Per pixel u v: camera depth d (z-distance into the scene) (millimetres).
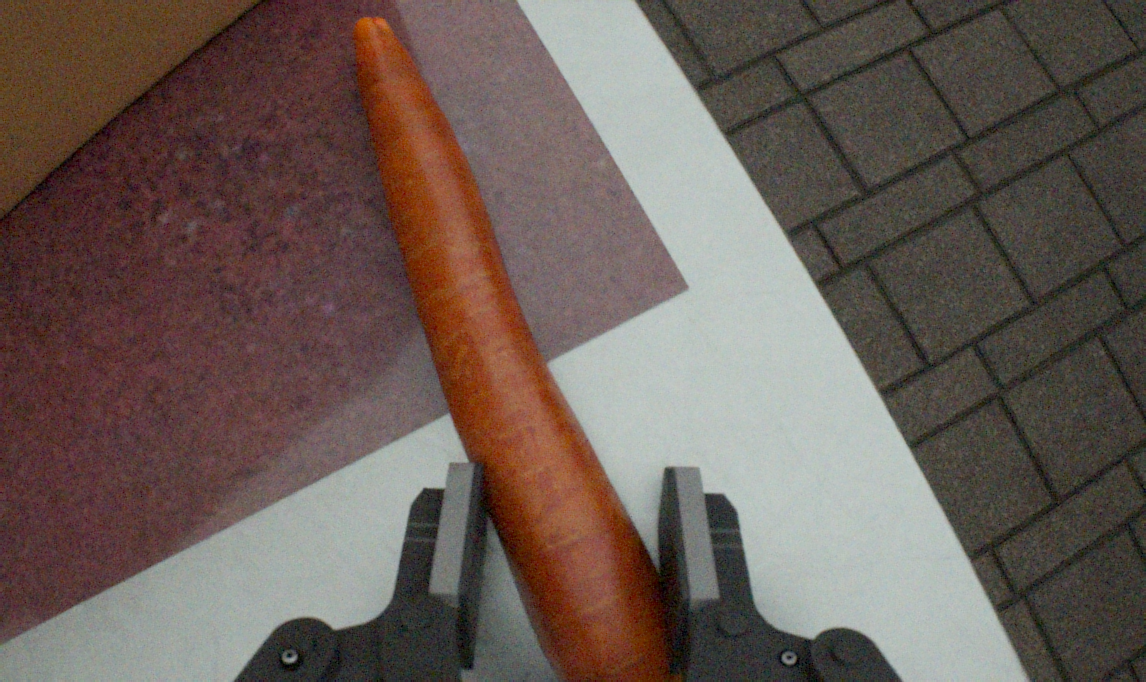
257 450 212
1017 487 1016
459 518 172
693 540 167
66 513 213
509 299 197
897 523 199
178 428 215
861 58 1129
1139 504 998
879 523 199
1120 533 997
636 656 172
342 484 210
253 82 230
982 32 1125
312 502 210
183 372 217
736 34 1149
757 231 214
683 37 1154
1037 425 1027
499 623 202
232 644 205
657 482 205
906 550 198
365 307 216
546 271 215
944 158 1099
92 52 201
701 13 1158
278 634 147
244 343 217
